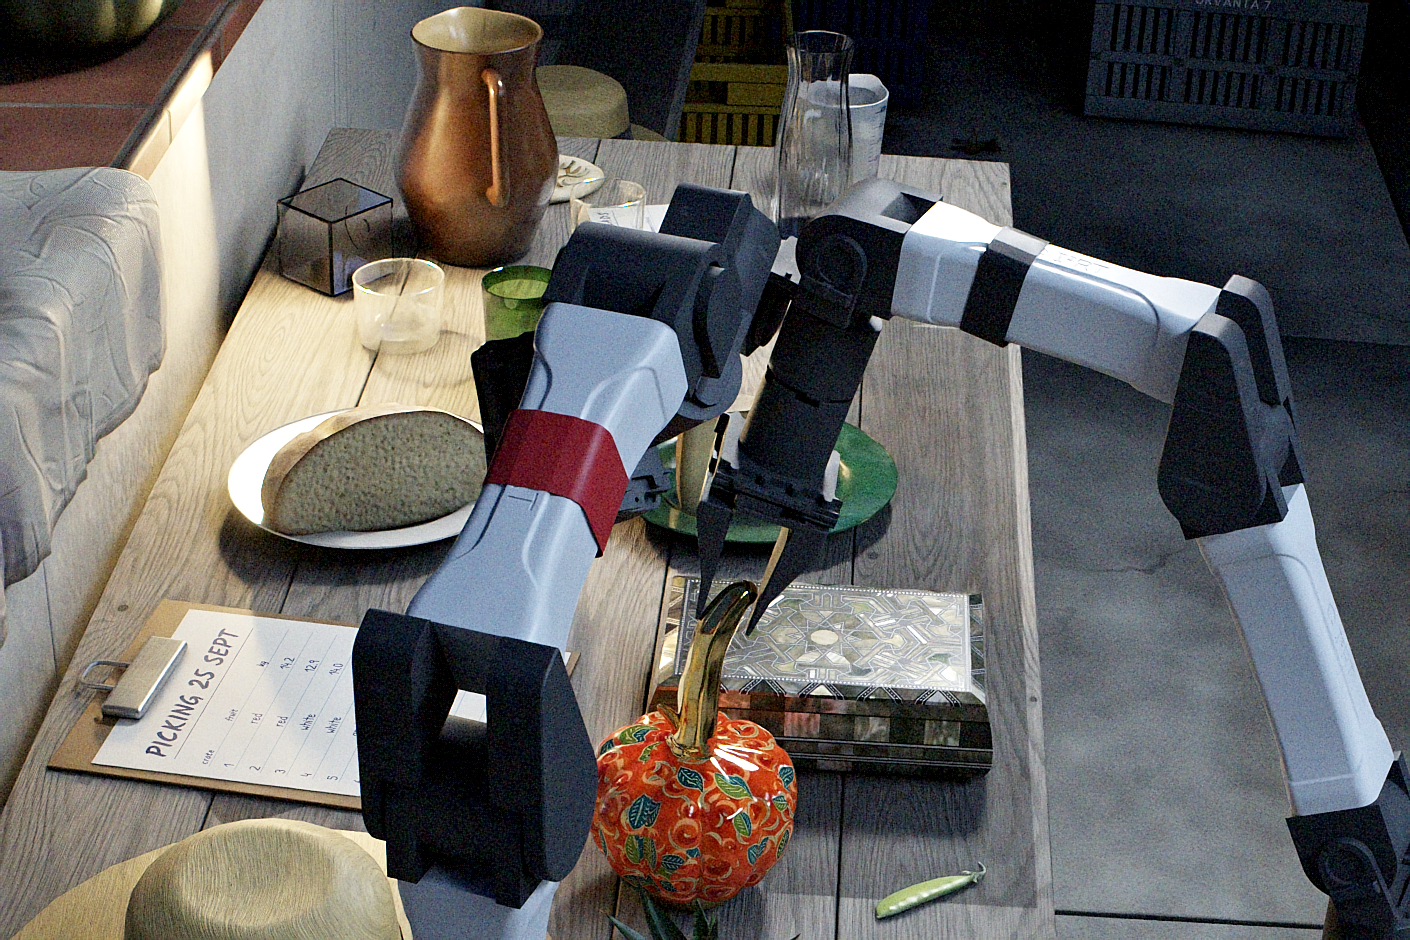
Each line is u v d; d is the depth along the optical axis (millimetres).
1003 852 1896
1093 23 4937
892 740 1924
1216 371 1554
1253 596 1651
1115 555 3752
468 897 1243
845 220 1588
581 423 1222
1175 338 1564
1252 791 3330
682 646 1936
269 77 2640
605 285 1266
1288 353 4316
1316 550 1660
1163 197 4783
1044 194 4744
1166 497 1610
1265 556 1627
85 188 2032
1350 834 1713
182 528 2146
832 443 1700
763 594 1715
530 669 1165
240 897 1608
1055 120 5038
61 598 2058
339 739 1925
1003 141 4929
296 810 1862
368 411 2110
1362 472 4016
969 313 1605
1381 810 1697
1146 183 4828
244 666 1989
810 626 1971
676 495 2235
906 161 2864
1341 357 4324
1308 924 3133
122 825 1830
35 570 1860
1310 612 1649
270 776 1883
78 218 1988
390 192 2700
